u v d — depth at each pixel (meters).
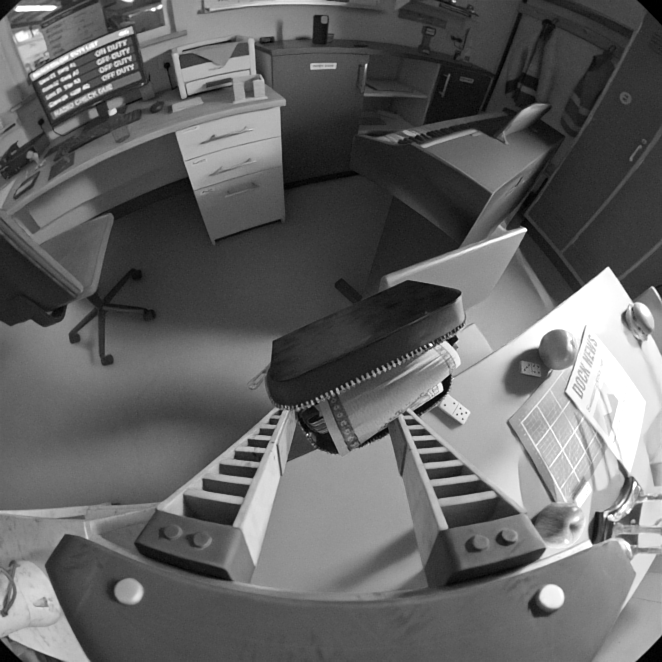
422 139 0.710
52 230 1.231
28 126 0.649
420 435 0.101
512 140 0.709
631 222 0.906
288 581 0.258
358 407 0.112
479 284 0.567
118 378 1.047
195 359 1.124
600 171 0.960
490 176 0.541
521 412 0.372
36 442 0.837
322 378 0.104
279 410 0.120
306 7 0.853
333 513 0.305
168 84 0.970
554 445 0.348
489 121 0.919
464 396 0.384
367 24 1.028
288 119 1.180
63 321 1.138
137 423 0.973
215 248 1.400
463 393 0.386
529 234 1.693
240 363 1.134
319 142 1.384
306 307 1.273
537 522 0.281
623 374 0.411
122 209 1.460
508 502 0.055
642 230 0.855
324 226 1.515
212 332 1.185
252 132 0.940
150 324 1.178
